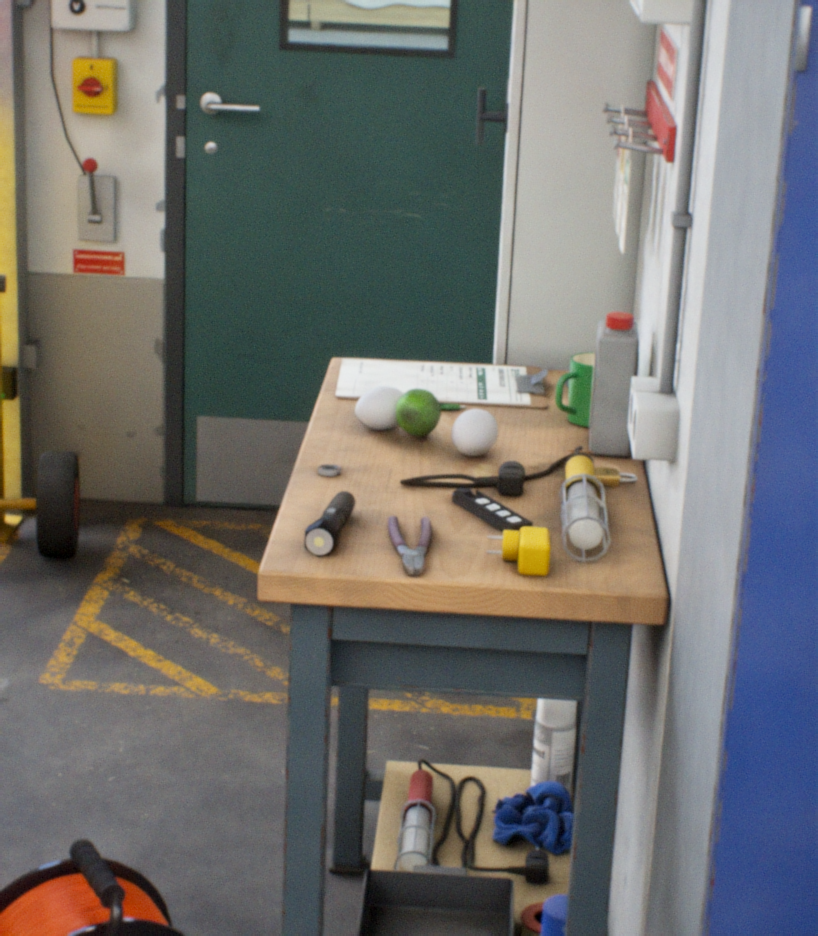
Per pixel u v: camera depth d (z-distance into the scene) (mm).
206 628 4405
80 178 4872
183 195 4898
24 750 3811
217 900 3322
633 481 2664
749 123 1840
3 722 3922
